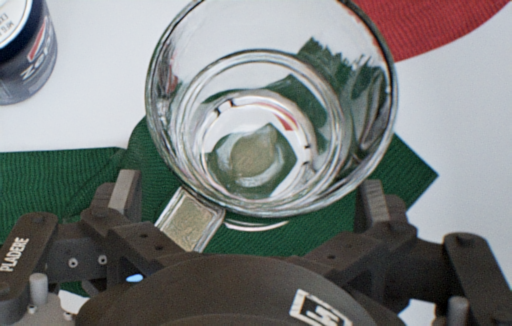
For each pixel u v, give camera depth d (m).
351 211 0.568
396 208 0.345
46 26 0.496
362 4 0.573
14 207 0.562
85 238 0.326
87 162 0.565
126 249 0.301
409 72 0.574
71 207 0.549
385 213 0.331
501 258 0.568
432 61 0.574
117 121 0.577
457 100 0.573
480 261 0.297
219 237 0.566
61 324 0.283
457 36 0.572
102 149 0.565
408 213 0.571
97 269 0.331
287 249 0.566
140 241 0.300
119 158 0.552
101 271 0.332
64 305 0.573
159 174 0.570
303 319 0.219
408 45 0.572
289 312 0.221
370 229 0.318
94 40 0.580
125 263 0.310
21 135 0.578
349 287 0.287
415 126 0.573
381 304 0.308
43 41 0.499
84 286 0.336
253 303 0.222
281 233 0.566
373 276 0.299
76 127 0.578
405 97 0.574
